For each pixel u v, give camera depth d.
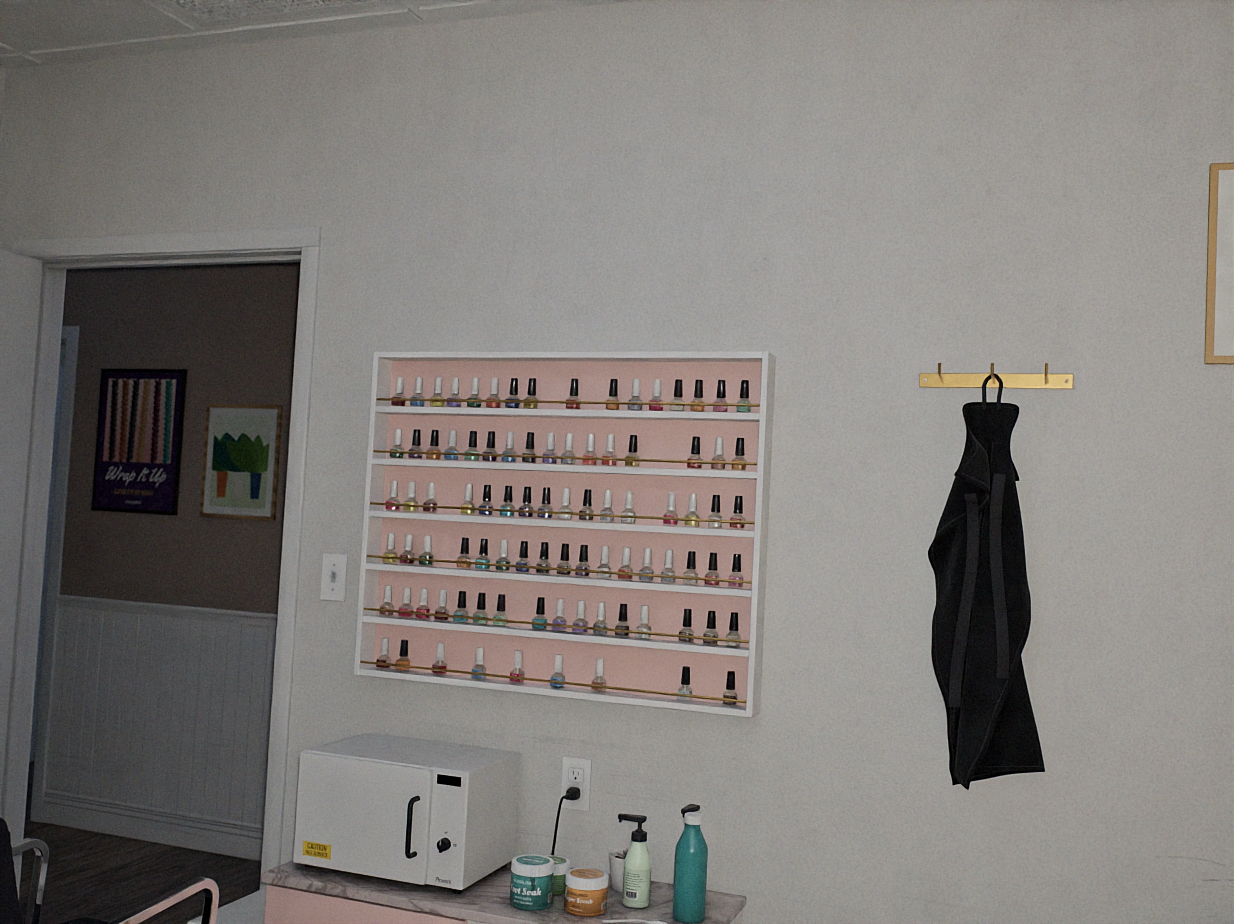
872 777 2.452
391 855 2.446
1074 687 2.330
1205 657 2.254
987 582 2.293
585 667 2.675
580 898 2.324
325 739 2.905
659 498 2.641
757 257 2.609
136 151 3.230
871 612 2.474
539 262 2.790
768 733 2.532
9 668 3.253
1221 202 2.282
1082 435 2.355
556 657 2.665
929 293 2.476
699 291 2.650
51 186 3.326
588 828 2.657
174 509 4.843
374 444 2.839
